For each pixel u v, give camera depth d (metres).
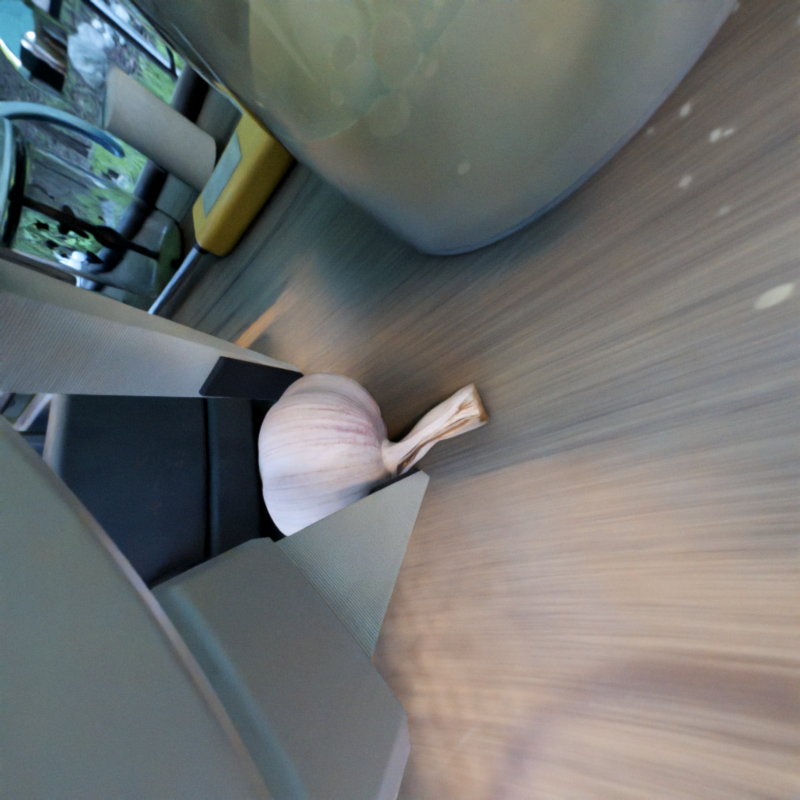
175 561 0.126
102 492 0.121
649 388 0.080
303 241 0.183
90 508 0.118
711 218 0.079
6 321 0.057
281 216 0.201
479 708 0.094
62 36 0.209
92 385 0.070
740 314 0.074
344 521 0.050
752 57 0.081
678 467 0.075
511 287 0.103
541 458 0.091
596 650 0.080
